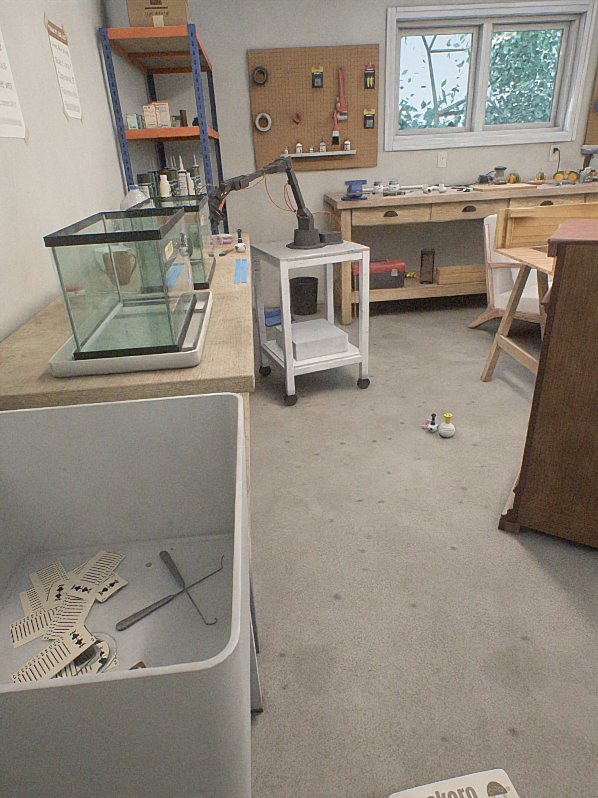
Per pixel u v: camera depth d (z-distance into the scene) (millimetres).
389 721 1243
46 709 449
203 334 1178
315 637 1465
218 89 3740
